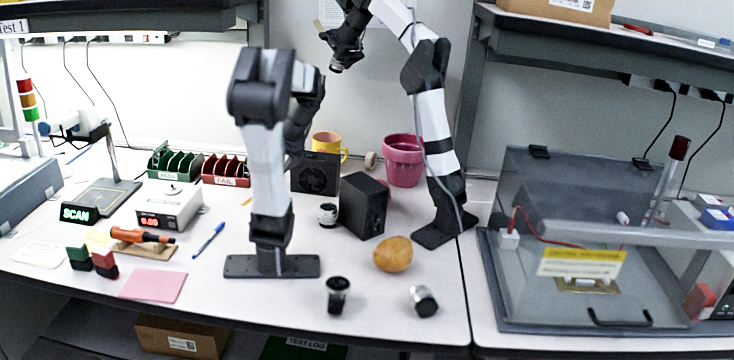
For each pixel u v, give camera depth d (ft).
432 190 3.250
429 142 3.203
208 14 2.898
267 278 2.788
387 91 4.234
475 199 3.898
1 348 3.496
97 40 3.724
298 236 3.240
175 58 4.258
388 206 3.703
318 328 2.446
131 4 2.858
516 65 3.971
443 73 3.158
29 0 3.086
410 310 2.620
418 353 2.686
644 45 2.643
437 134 3.136
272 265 2.755
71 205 3.145
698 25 3.525
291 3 3.902
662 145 4.167
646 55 2.709
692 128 4.030
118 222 3.210
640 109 4.016
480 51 3.764
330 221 3.317
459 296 2.751
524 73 3.999
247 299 2.611
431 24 3.877
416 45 2.943
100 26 2.992
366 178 3.261
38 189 3.265
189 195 3.314
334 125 4.462
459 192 3.266
